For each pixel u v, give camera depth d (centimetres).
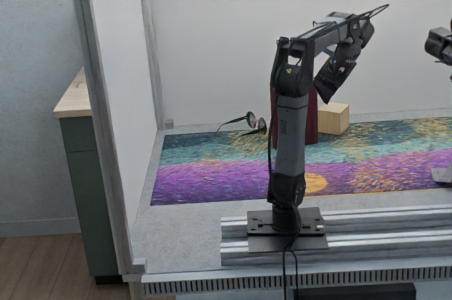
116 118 165.0
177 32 224.9
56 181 331.1
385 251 157.1
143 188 198.2
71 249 329.0
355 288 209.6
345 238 158.9
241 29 224.2
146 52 223.3
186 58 228.8
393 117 231.9
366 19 169.6
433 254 157.2
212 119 238.6
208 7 221.1
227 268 158.3
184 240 170.8
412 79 231.3
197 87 233.4
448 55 164.3
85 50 135.2
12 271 315.5
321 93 182.1
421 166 197.3
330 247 156.7
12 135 320.5
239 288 157.4
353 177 194.3
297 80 147.0
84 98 263.7
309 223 161.7
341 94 234.0
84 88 274.6
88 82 138.2
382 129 223.3
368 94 233.9
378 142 214.4
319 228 160.8
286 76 148.6
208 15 222.3
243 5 220.7
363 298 208.2
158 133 234.8
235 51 227.6
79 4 131.2
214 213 181.9
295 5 220.5
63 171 328.6
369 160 203.4
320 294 208.2
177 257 164.1
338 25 147.1
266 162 207.4
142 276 158.5
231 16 222.3
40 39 299.6
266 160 208.7
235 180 198.2
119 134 167.5
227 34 225.0
